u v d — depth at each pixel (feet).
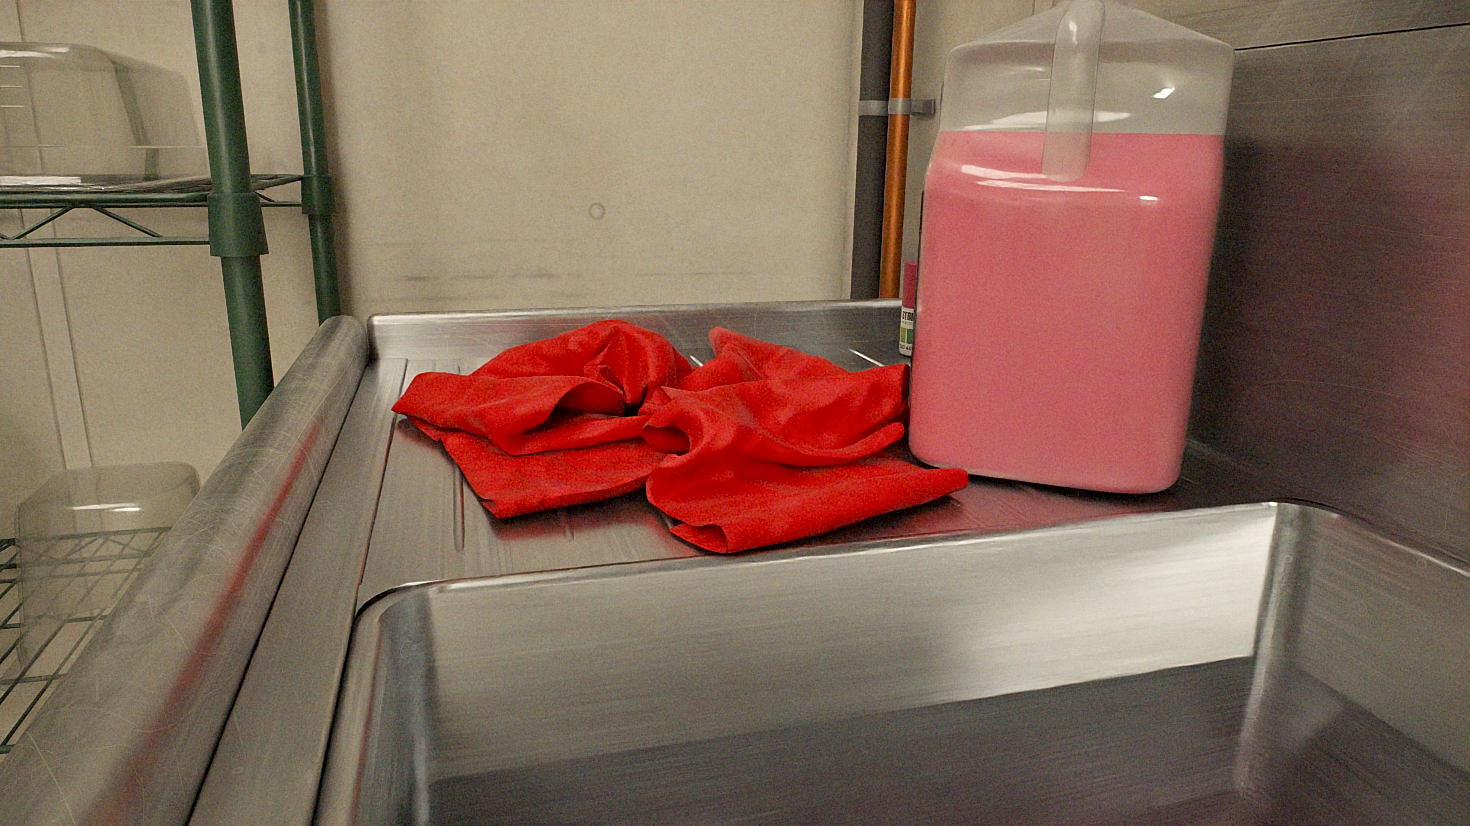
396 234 3.724
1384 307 1.568
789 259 4.183
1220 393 1.931
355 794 0.884
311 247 3.510
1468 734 1.395
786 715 1.490
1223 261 1.902
